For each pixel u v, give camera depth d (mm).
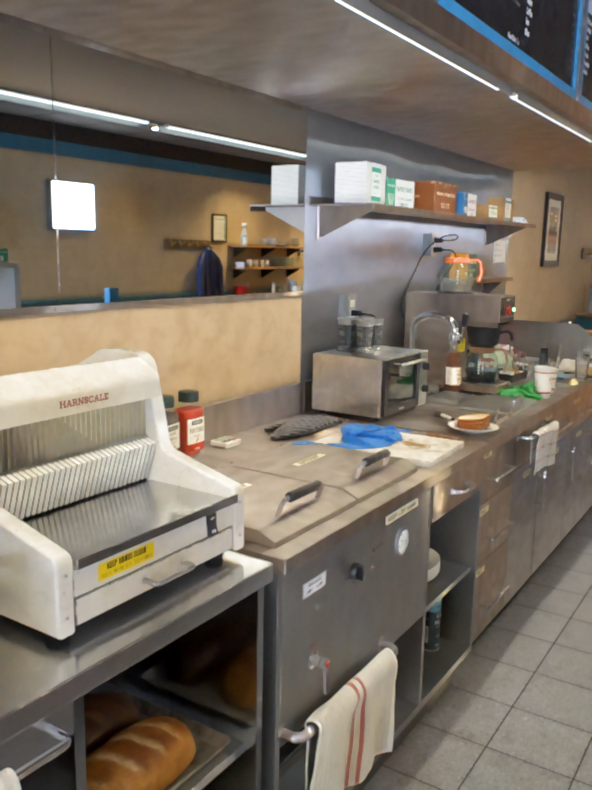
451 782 2278
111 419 1565
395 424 2832
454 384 3416
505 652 3028
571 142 3557
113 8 1695
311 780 1773
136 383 1547
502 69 2206
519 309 5257
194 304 2425
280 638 1623
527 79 2398
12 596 1242
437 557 2601
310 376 3056
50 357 1978
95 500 1514
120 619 1308
